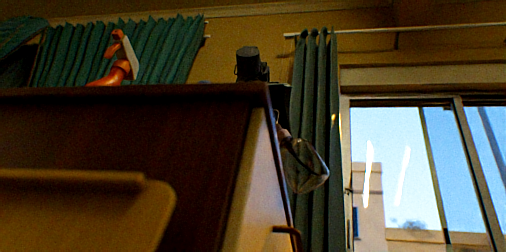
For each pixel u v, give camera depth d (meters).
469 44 2.454
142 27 2.880
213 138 0.429
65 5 3.409
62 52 2.775
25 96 0.528
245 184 0.392
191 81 2.658
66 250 0.291
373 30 2.467
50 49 2.835
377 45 2.599
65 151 0.453
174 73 2.393
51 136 0.476
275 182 0.552
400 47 2.545
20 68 3.033
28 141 0.477
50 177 0.342
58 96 0.516
